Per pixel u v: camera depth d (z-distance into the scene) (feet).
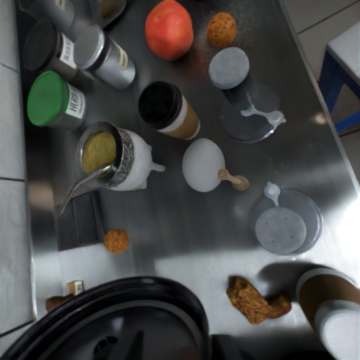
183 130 1.056
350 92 3.344
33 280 1.462
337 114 3.393
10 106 1.738
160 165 1.270
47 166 1.797
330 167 0.913
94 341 0.369
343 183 0.886
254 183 1.051
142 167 1.065
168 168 1.284
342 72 1.222
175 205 1.238
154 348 0.334
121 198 1.426
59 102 1.454
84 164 1.079
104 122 1.008
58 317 0.391
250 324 0.994
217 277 1.087
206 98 1.214
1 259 1.391
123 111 1.496
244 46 1.141
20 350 0.329
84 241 1.483
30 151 1.707
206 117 1.203
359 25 1.130
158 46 1.168
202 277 1.122
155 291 0.432
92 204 1.481
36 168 1.709
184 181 1.227
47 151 1.838
